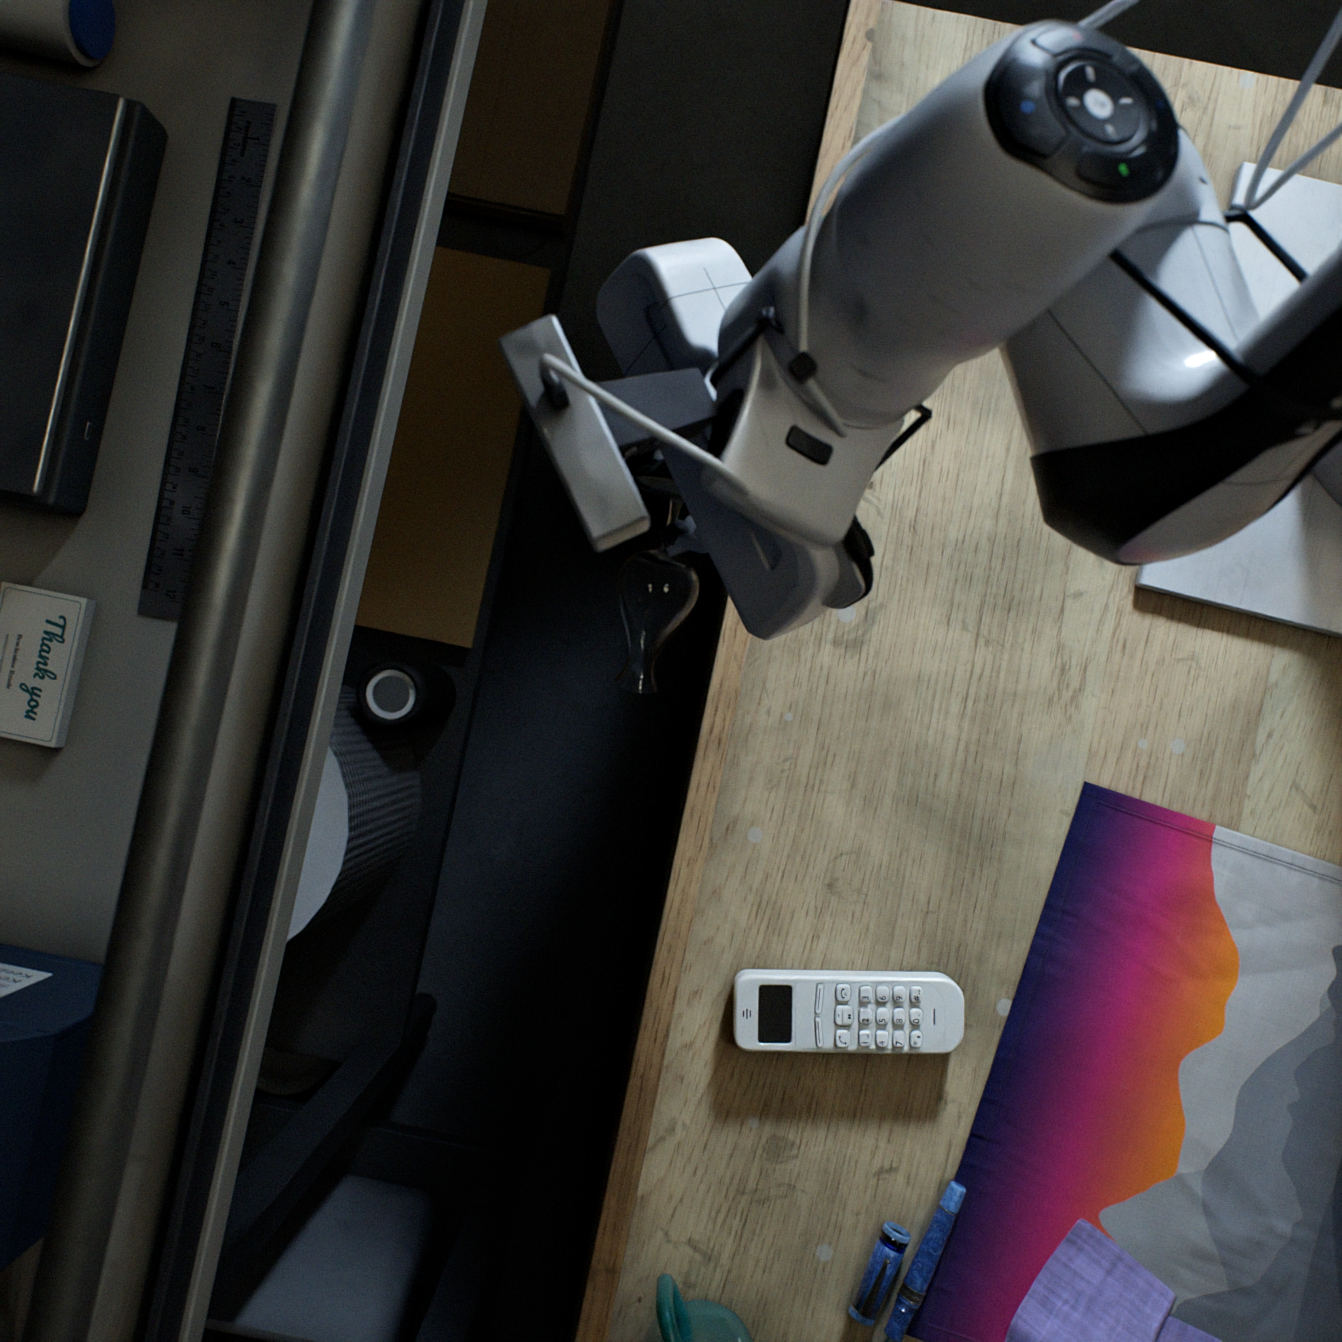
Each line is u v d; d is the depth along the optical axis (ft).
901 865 2.547
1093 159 1.193
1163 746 2.551
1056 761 2.551
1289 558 2.526
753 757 2.554
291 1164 3.235
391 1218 4.091
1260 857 2.535
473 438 4.400
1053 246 1.242
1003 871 2.545
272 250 1.359
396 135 2.261
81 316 2.129
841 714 2.556
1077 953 2.532
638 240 5.237
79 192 2.095
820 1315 2.522
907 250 1.308
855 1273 2.524
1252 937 2.531
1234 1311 2.510
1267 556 2.526
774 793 2.552
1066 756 2.551
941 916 2.543
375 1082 4.071
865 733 2.554
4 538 2.245
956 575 2.563
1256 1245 2.514
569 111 4.352
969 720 2.554
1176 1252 2.514
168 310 2.255
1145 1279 2.504
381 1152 4.422
